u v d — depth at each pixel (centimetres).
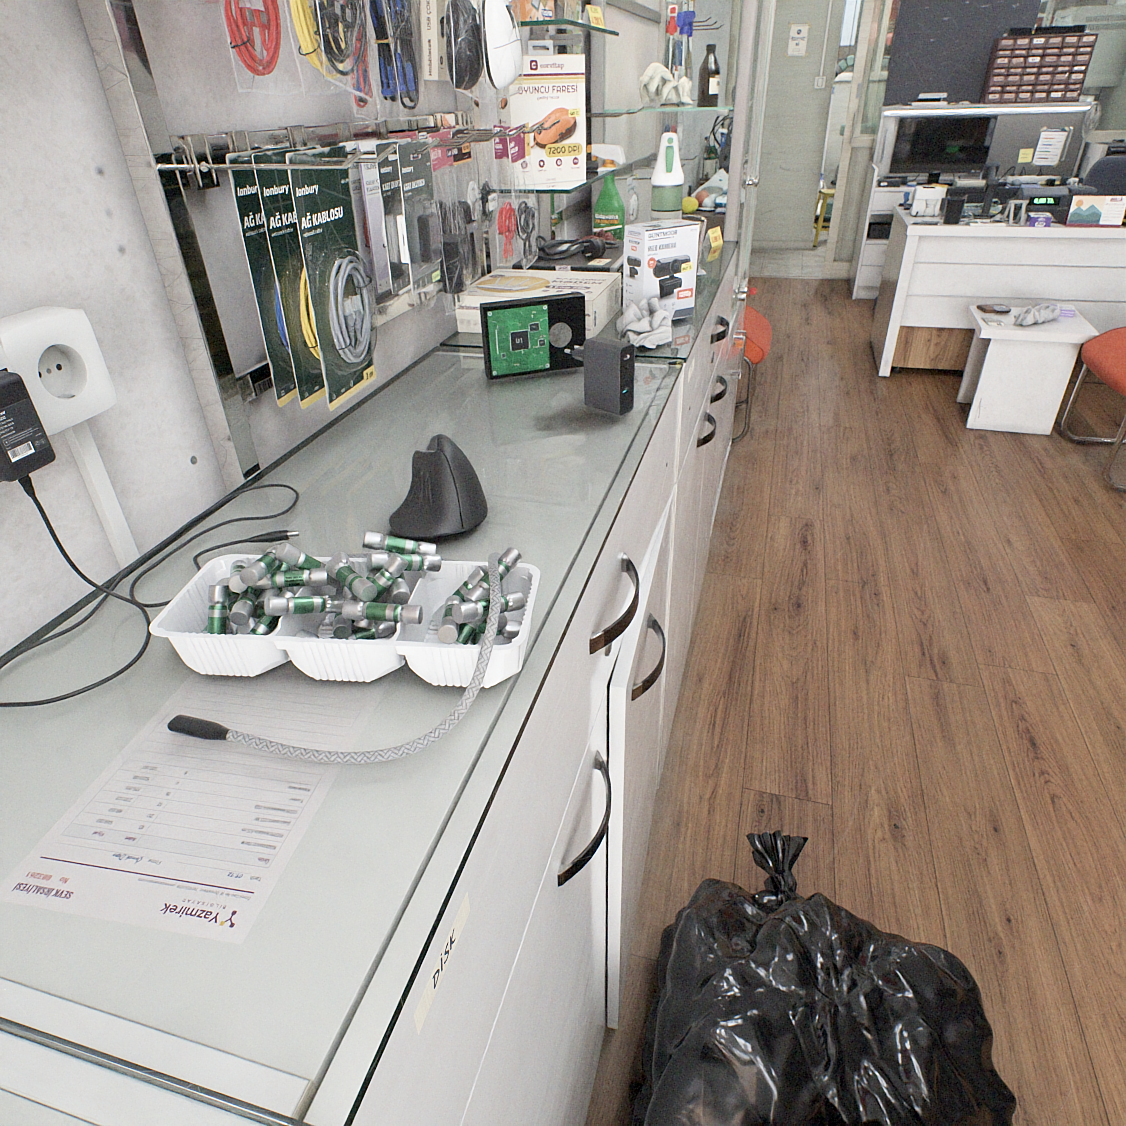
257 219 74.7
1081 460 299.9
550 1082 76.4
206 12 70.5
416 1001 36.5
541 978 65.4
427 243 82.8
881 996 98.5
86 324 57.7
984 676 193.8
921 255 357.3
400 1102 36.1
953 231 345.5
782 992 95.4
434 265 88.4
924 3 481.5
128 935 37.1
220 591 52.4
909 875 146.0
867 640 207.5
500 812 46.6
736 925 106.5
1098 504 269.1
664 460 104.0
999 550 244.9
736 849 152.1
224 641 49.7
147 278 67.7
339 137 89.6
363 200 93.8
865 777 166.8
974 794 162.0
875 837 153.6
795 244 689.7
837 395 369.3
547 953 66.6
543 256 146.9
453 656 48.4
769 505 275.3
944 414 344.7
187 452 75.1
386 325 110.1
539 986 64.9
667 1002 99.1
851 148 540.3
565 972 77.0
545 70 128.1
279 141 79.4
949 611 217.7
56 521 61.9
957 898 141.7
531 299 100.6
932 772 167.5
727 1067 88.0
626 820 97.0
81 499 63.9
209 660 50.9
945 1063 95.0
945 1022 98.9
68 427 57.3
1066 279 346.6
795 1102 86.3
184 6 68.0
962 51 487.2
